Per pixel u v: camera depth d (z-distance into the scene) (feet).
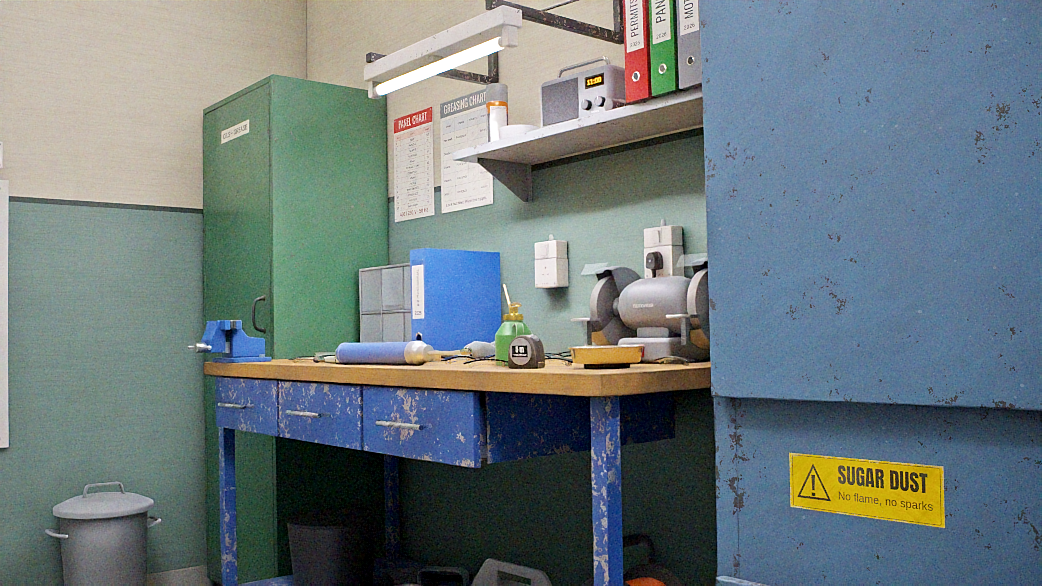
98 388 10.839
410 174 10.777
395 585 8.979
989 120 3.512
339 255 10.670
